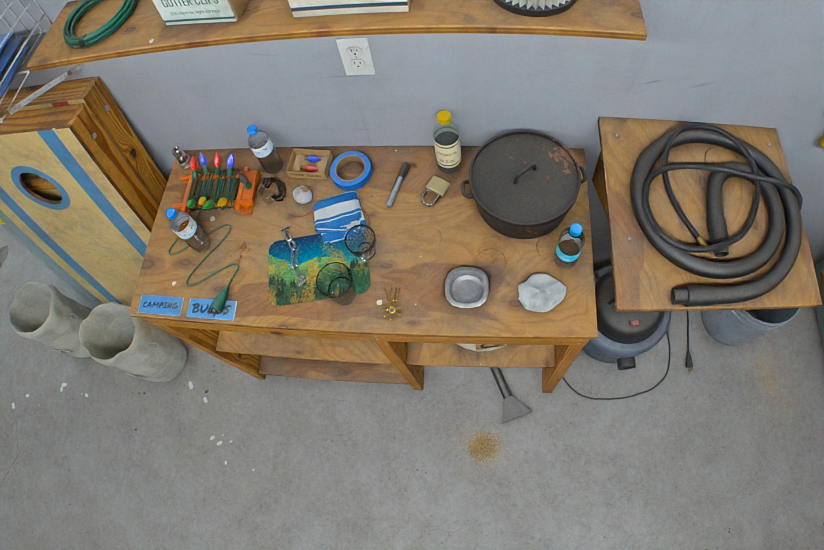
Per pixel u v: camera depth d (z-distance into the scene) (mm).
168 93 1167
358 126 1323
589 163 1469
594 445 1854
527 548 1680
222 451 1794
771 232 1105
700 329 2060
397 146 1397
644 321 1728
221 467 1765
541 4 776
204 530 1646
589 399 1933
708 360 2001
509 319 1187
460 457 1829
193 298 1187
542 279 1207
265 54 1074
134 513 1645
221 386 1911
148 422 1821
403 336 1218
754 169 1160
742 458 1818
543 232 1239
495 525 1718
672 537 1690
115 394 1861
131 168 1255
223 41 780
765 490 1757
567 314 1194
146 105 1201
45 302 1795
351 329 1168
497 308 1199
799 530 1675
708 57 1075
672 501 1753
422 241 1272
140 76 1101
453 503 1751
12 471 1649
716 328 1968
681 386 1954
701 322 2074
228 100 1208
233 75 1128
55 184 1162
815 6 910
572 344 1265
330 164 1368
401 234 1279
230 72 1118
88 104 1052
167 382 1903
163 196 1320
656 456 1832
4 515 1552
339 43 1052
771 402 1917
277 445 1820
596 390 1949
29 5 845
